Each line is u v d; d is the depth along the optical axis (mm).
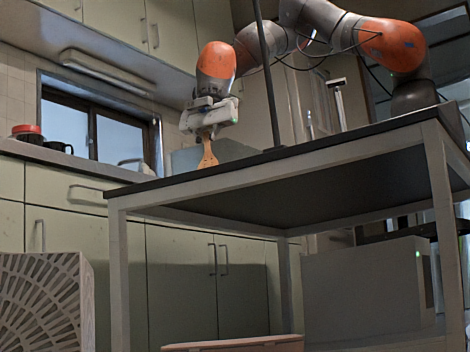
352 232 3286
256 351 896
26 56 2834
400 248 1475
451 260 1051
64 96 3074
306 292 1647
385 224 3310
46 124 2972
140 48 2838
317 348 1323
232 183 1502
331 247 3097
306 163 1367
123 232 1739
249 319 2414
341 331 1530
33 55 2868
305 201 1938
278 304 2623
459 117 1541
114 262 1707
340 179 1656
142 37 2876
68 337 972
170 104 3497
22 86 2763
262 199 1868
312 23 1937
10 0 2412
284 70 3374
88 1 2660
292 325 2373
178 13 3183
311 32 2018
